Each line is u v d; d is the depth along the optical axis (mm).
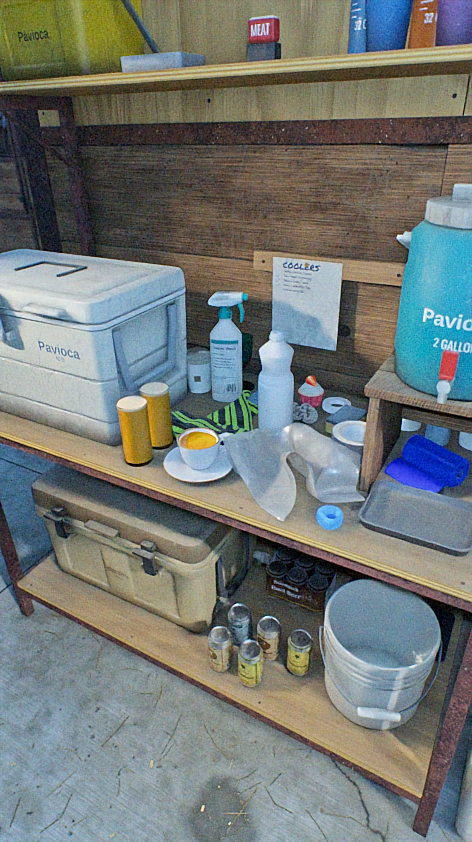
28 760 1407
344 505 1051
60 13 1096
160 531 1382
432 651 1190
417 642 1363
